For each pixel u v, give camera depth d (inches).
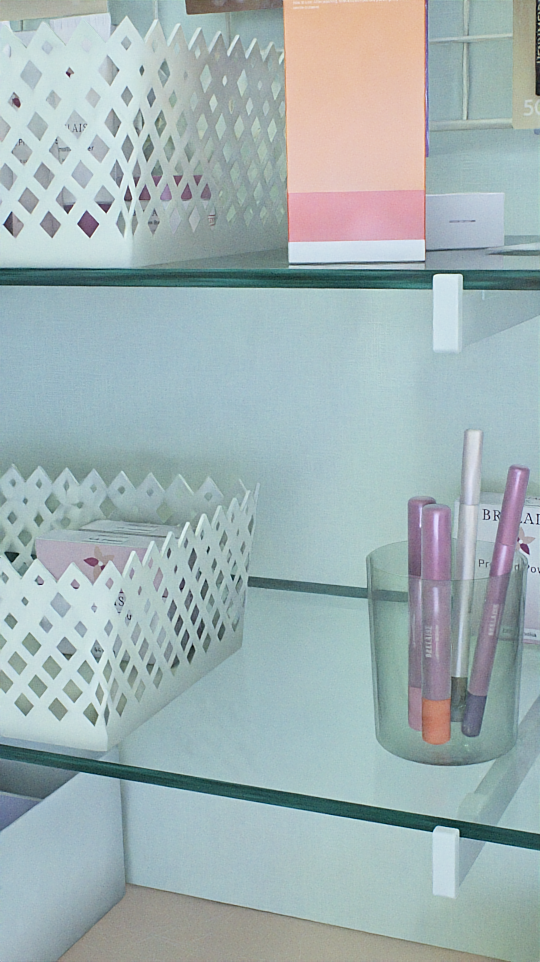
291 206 22.46
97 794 37.75
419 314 33.26
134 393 36.89
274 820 37.87
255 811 38.06
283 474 35.60
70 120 24.91
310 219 22.48
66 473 32.38
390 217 22.36
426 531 24.13
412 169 22.17
